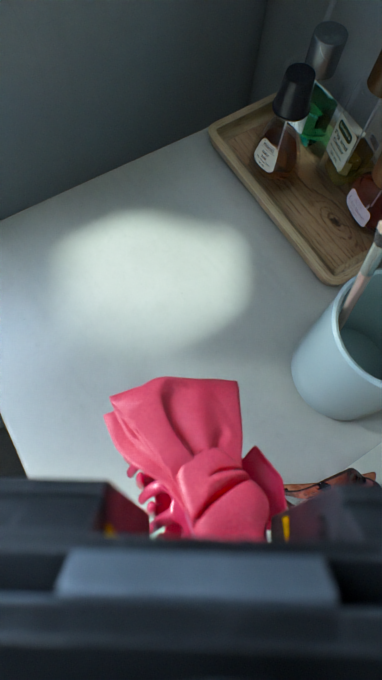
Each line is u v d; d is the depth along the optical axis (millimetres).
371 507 86
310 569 65
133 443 176
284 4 473
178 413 179
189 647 53
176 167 415
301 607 61
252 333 361
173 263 382
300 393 340
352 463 328
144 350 355
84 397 343
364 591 69
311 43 337
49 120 478
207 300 370
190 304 369
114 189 407
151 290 373
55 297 370
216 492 164
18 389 344
